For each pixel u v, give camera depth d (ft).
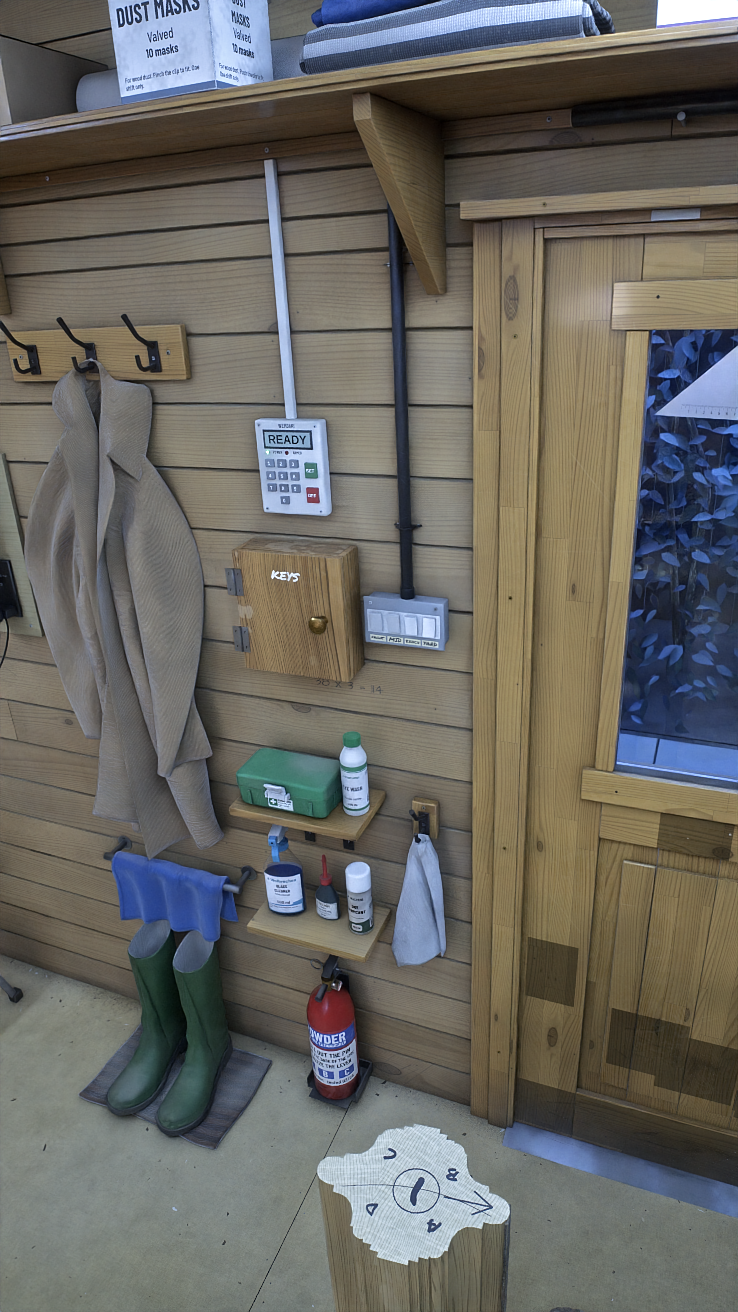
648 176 3.538
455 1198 3.258
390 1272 3.091
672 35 2.517
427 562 4.689
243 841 6.179
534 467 4.153
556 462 4.161
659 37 2.531
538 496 4.265
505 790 5.007
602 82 3.016
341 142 3.904
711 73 2.913
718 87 3.164
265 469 4.736
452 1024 6.146
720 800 4.530
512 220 3.729
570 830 5.022
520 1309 5.140
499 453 4.222
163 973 6.596
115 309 4.772
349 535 4.804
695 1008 5.256
